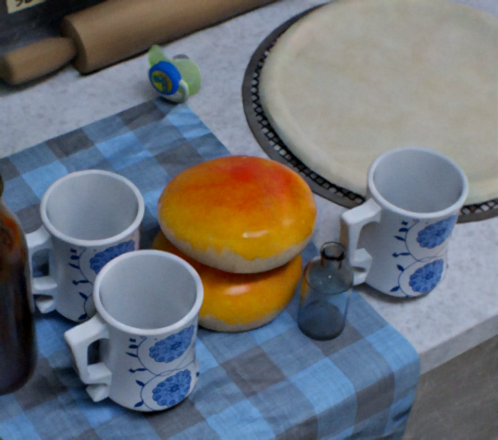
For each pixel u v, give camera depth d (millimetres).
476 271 1059
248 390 971
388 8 1265
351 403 980
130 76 1204
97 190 974
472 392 1299
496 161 1133
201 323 998
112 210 985
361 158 1130
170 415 955
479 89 1196
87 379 910
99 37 1169
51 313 1015
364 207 964
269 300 986
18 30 1200
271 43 1240
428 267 999
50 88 1190
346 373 982
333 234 1081
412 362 999
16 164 1122
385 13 1264
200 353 994
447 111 1174
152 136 1150
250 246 940
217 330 1003
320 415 967
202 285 983
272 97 1165
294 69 1205
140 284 932
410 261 989
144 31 1190
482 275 1056
